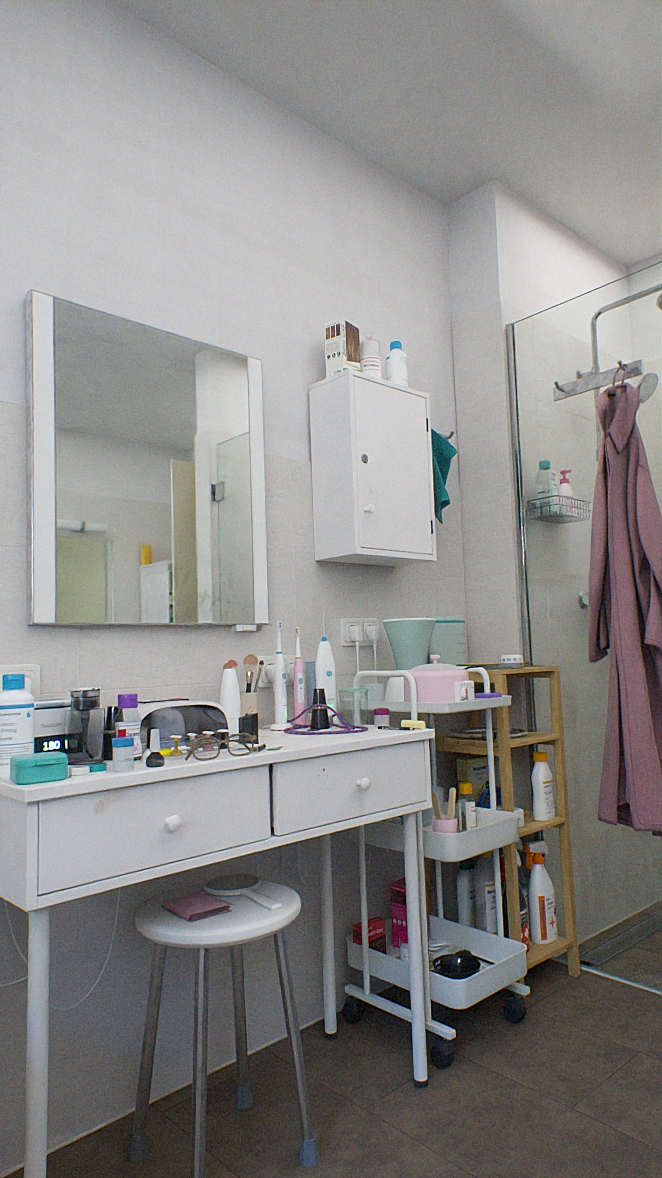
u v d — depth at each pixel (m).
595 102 2.202
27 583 1.542
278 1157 1.442
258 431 1.954
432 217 2.608
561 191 2.612
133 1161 1.448
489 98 2.166
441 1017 1.952
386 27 1.914
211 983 1.757
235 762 1.342
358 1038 1.861
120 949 1.616
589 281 2.923
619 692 2.019
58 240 1.672
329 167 2.280
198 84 1.973
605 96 2.181
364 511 2.000
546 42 1.982
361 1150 1.453
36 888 1.105
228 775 1.344
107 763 1.334
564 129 2.307
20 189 1.625
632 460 2.064
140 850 1.219
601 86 2.142
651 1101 1.582
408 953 1.848
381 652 2.237
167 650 1.752
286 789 1.429
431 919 2.130
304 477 2.089
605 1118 1.529
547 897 2.169
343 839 2.071
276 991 1.878
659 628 1.958
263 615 1.913
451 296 2.640
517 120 2.259
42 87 1.681
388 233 2.441
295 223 2.164
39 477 1.553
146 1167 1.431
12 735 1.214
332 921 1.891
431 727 2.154
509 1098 1.601
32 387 1.561
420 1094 1.624
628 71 2.093
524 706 2.368
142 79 1.858
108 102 1.789
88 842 1.163
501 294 2.498
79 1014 1.547
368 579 2.227
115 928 1.569
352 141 2.319
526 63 2.047
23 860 1.108
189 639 1.794
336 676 2.106
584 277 2.898
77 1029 1.543
